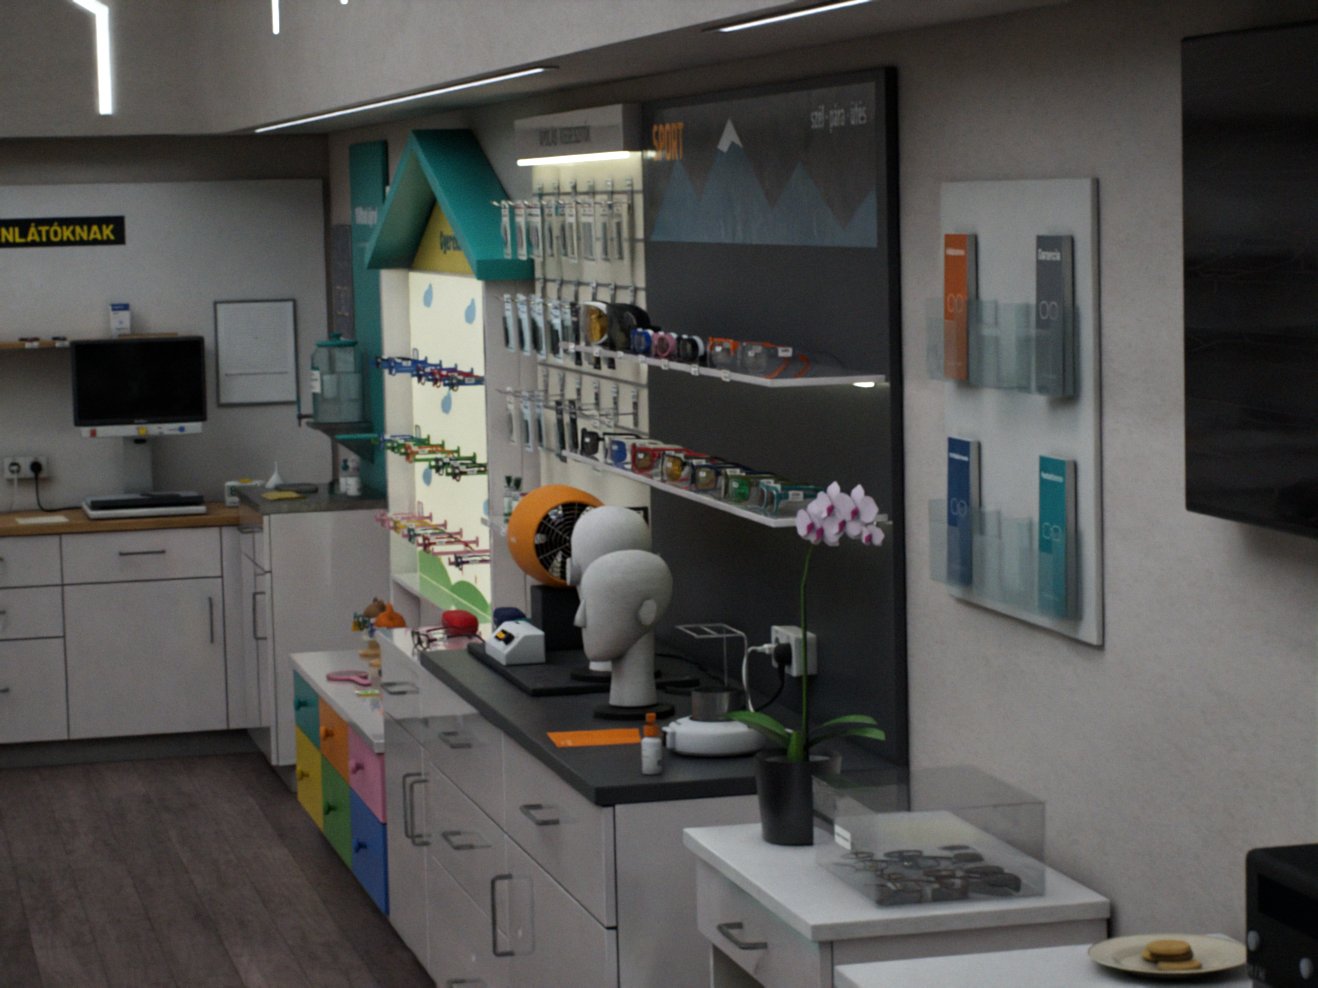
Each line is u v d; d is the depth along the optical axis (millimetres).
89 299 10863
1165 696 4055
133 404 10591
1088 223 4200
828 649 5411
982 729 4737
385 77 7296
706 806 5006
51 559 10383
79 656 10431
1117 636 4203
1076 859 4386
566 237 7145
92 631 10434
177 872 8754
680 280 6273
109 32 10462
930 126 4839
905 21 4665
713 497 5408
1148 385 4062
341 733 8339
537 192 7555
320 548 9844
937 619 4915
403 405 9230
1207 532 3904
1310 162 3428
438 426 8841
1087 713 4321
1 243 10777
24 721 10407
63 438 10882
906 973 3729
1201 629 3935
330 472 11110
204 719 10546
